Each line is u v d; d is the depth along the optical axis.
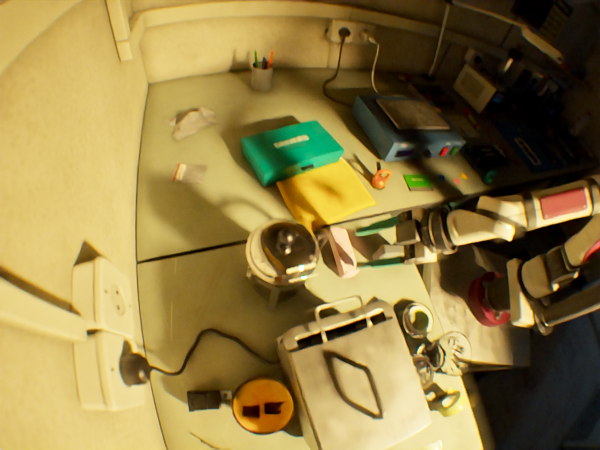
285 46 0.825
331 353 0.292
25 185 0.174
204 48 0.747
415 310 0.470
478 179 0.726
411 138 0.645
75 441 0.140
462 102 0.999
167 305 0.440
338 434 0.241
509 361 0.581
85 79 0.306
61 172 0.244
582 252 0.331
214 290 0.467
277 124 0.717
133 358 0.231
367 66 0.979
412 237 0.360
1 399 0.087
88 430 0.166
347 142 0.713
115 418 0.223
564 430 0.863
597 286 0.319
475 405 1.020
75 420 0.156
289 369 0.306
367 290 0.501
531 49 0.957
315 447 0.250
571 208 0.228
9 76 0.136
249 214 0.558
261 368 0.408
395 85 0.951
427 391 0.405
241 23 0.707
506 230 0.268
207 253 0.502
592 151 1.217
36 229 0.187
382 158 0.681
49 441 0.111
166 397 0.358
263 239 0.351
